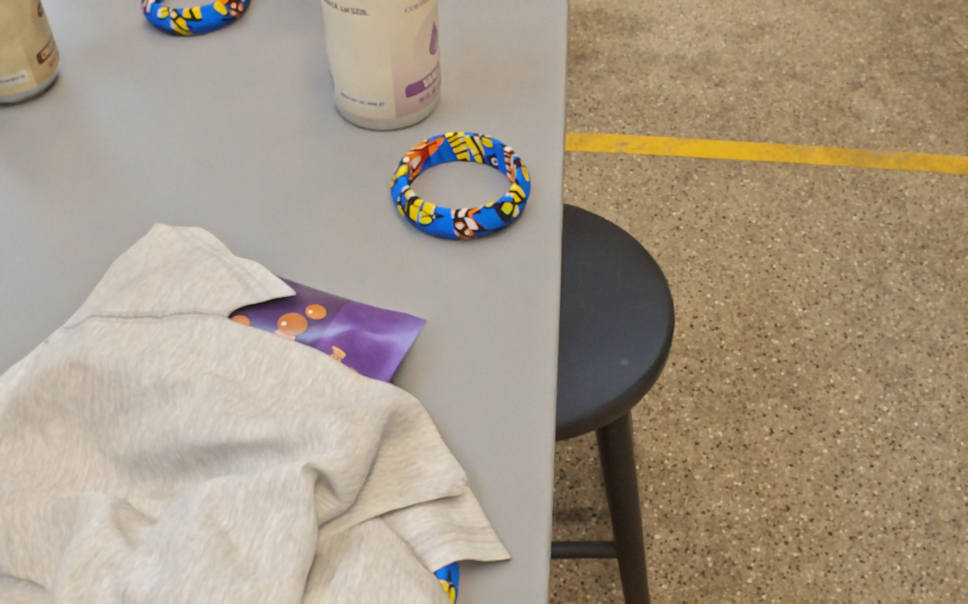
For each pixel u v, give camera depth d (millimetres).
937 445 1377
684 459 1363
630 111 1853
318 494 428
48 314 554
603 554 1066
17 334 544
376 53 610
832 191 1719
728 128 1825
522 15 749
